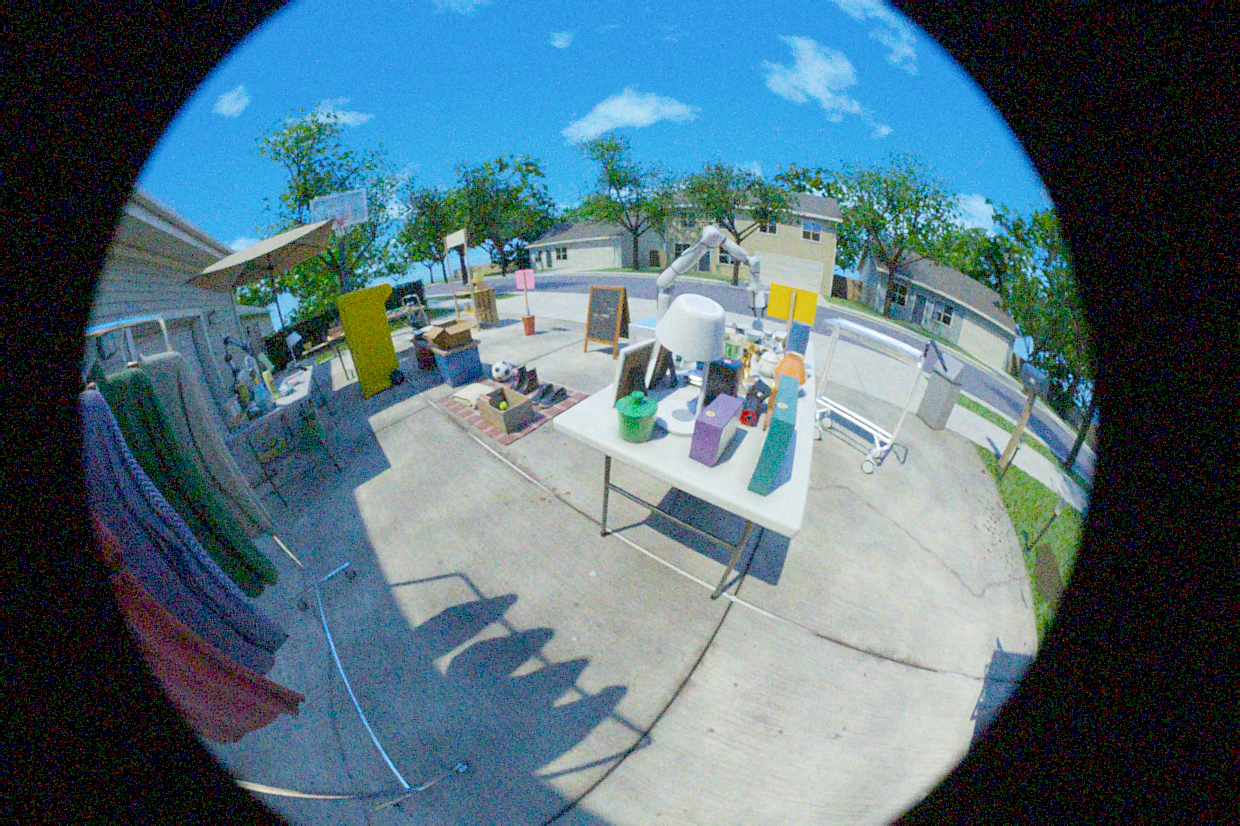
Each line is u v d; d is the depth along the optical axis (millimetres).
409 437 2136
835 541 1071
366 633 782
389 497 1543
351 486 1604
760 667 676
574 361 3367
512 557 1233
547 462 1834
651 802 297
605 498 1164
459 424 2282
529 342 4175
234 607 161
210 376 1790
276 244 1427
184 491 160
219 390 1992
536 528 1385
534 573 1160
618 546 1274
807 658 637
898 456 1482
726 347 1217
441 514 1452
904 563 785
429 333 2680
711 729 513
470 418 2335
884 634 550
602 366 3189
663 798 305
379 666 668
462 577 1121
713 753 427
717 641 817
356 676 589
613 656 823
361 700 503
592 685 725
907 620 532
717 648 791
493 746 490
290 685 384
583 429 833
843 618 717
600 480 1673
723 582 899
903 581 708
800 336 948
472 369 3032
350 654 667
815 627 739
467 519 1429
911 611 554
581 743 526
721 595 990
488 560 1212
